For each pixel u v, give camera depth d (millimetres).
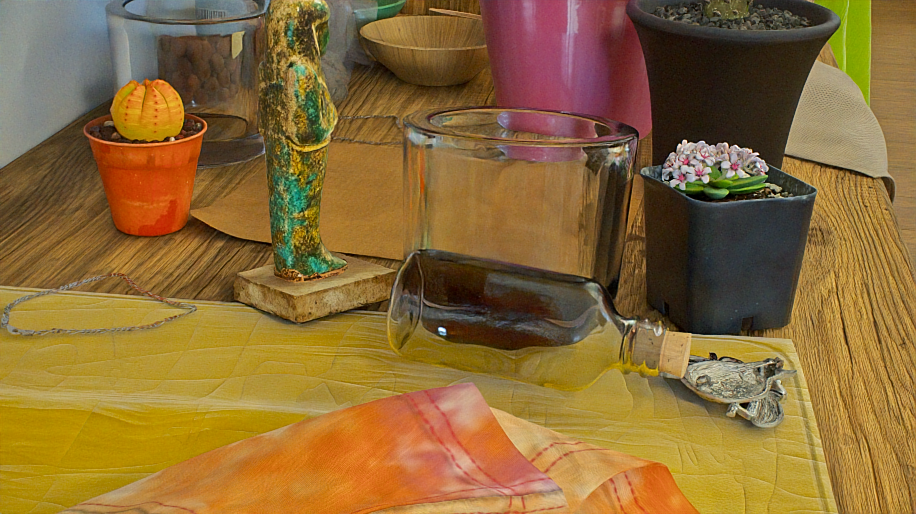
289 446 375
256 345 516
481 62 873
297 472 364
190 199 630
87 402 453
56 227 630
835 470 447
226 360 504
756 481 433
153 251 607
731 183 530
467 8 1104
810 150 769
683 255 529
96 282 572
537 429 399
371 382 490
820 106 842
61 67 783
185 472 386
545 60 746
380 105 840
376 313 544
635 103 764
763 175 528
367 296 540
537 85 756
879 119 3808
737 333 544
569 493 375
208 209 641
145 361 501
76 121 791
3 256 596
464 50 856
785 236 528
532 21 737
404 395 391
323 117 521
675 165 528
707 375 478
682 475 434
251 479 365
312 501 352
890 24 5017
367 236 628
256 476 366
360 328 530
